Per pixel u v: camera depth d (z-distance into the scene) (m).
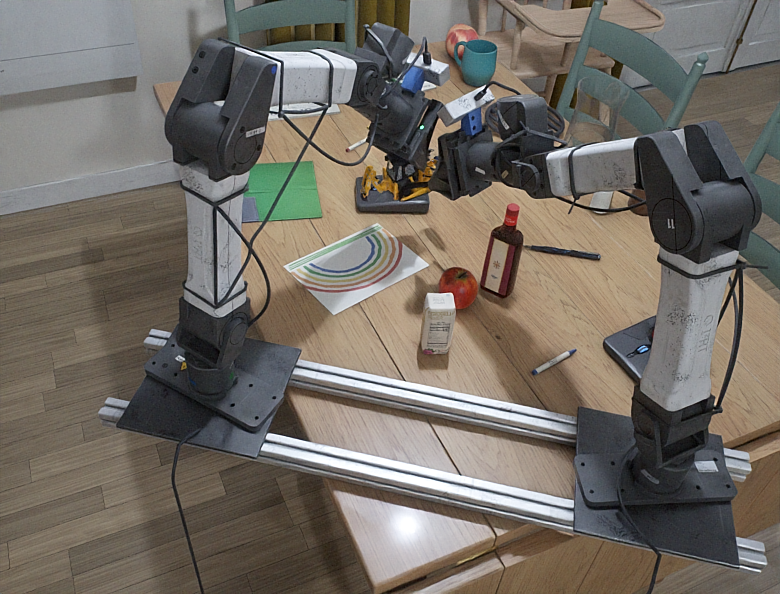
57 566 1.627
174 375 1.027
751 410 1.089
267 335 1.149
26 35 2.094
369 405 1.060
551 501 0.926
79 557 1.645
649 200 0.757
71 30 2.135
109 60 2.236
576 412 1.070
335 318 1.184
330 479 0.968
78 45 2.170
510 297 1.241
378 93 0.990
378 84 0.980
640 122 1.782
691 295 0.767
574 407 1.076
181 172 0.821
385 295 1.229
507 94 1.759
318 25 2.378
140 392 1.010
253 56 0.772
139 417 0.980
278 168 1.479
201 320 0.931
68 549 1.657
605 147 0.832
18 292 2.242
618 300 1.250
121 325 2.165
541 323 1.200
